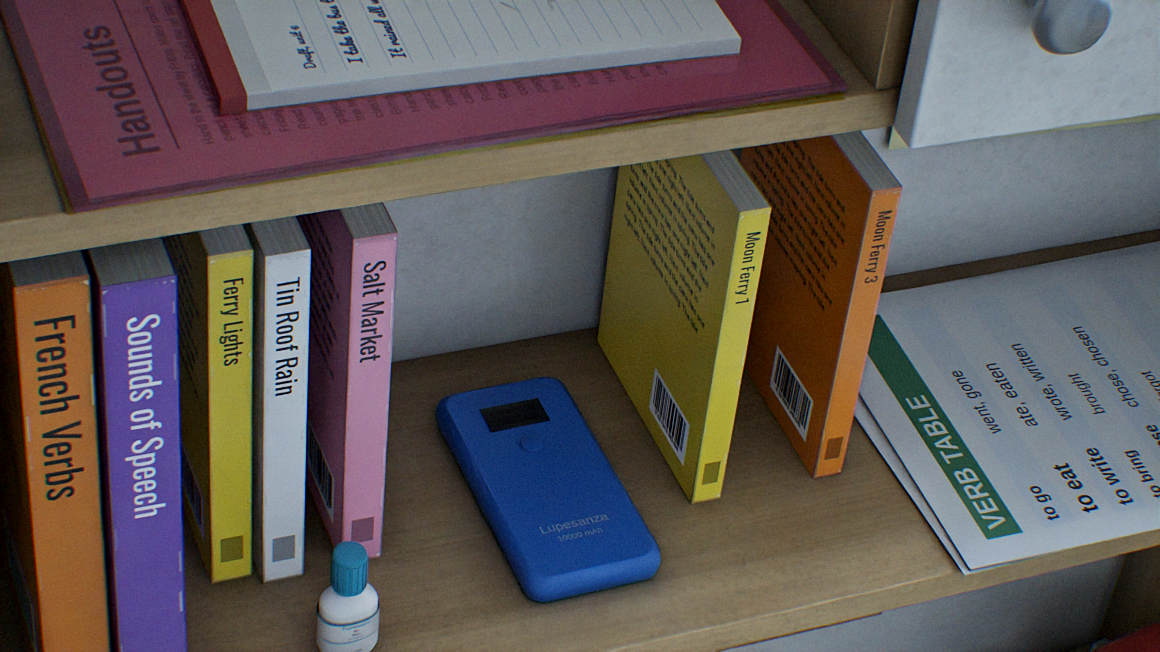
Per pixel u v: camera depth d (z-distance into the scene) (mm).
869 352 1310
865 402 1278
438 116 917
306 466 1191
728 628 1152
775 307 1243
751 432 1257
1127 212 1411
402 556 1165
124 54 931
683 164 1147
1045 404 1291
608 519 1175
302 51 928
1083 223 1403
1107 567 1667
